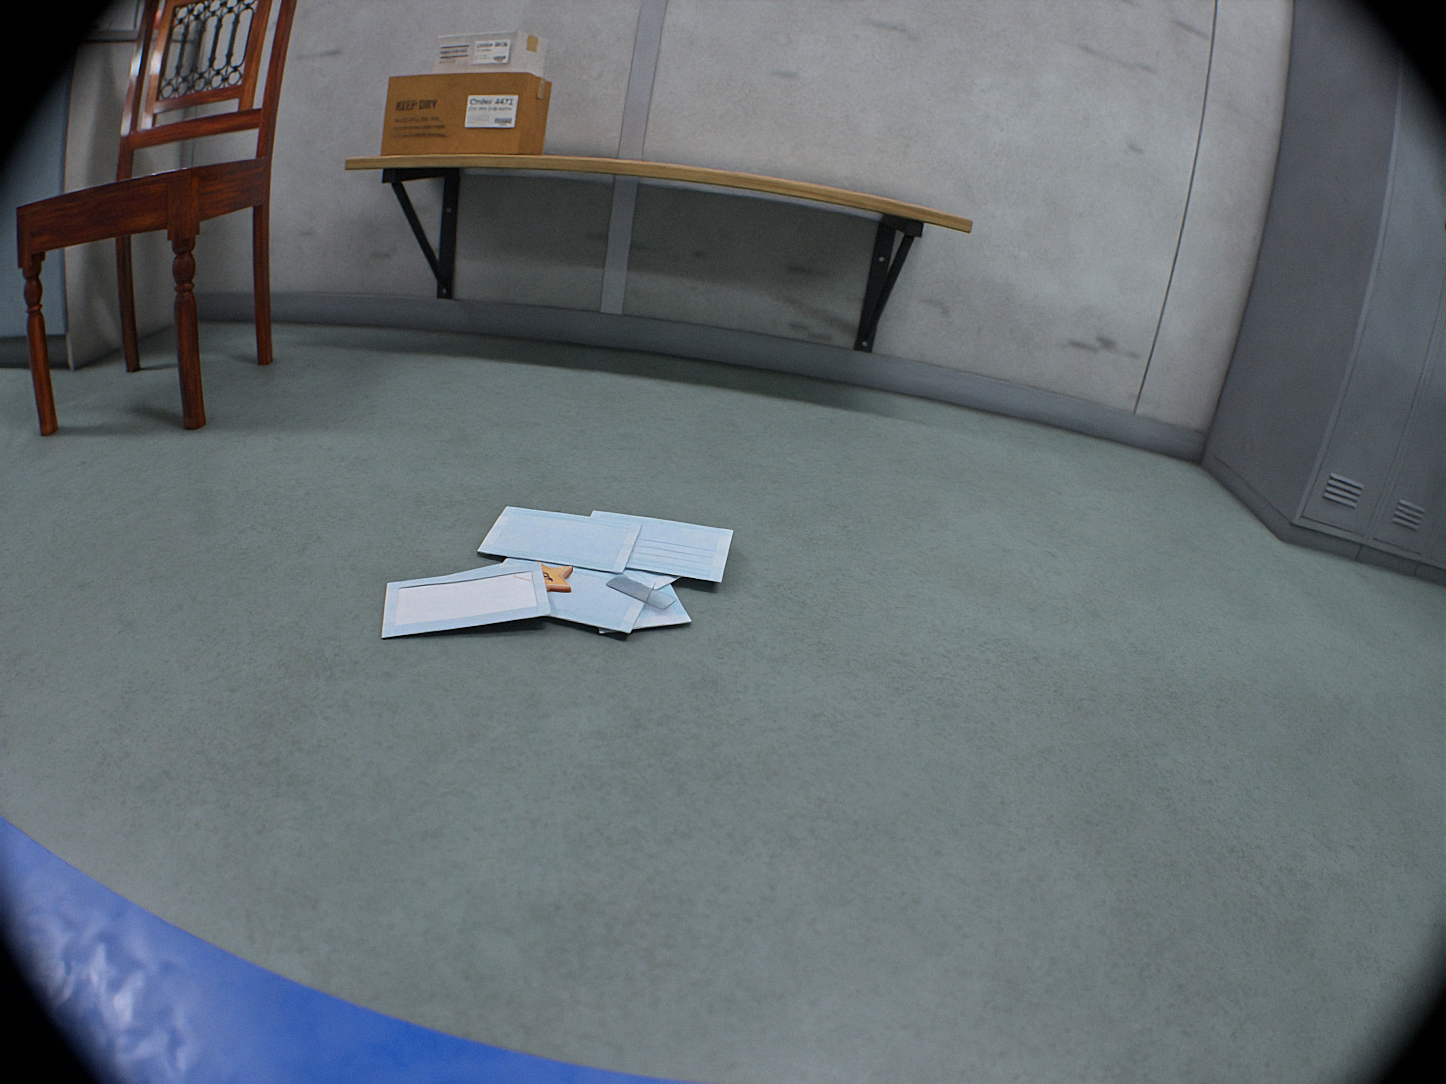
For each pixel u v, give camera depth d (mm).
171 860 398
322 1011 344
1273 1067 350
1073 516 1217
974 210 1479
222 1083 271
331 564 769
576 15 1296
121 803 420
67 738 448
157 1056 264
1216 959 453
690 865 518
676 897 490
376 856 465
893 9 1263
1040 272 1533
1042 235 1490
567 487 1020
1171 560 1130
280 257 1568
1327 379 1190
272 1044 310
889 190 1474
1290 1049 361
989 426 1591
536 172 1482
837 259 1559
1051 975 451
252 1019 319
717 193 1499
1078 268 1519
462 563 817
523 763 578
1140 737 710
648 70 1361
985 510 1171
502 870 482
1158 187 1396
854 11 1273
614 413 1297
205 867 405
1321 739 728
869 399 1605
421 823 502
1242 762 682
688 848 532
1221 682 821
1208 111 1277
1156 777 654
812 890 511
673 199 1509
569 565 824
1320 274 1189
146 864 385
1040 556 1056
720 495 1067
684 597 828
